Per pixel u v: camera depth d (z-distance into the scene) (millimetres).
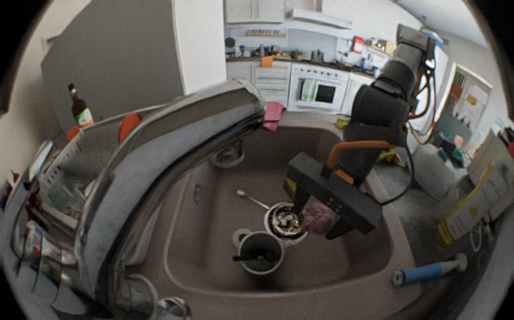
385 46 1571
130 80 496
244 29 1801
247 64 1788
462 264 80
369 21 1414
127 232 59
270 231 380
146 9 275
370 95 147
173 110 60
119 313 68
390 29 1382
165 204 234
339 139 385
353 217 146
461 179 279
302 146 449
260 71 1869
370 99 148
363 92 156
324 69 1796
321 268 309
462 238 138
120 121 293
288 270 311
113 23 256
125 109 599
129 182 53
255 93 77
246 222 398
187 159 67
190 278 211
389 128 137
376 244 220
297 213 285
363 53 1910
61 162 200
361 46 1778
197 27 551
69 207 176
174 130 59
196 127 64
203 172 356
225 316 130
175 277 166
